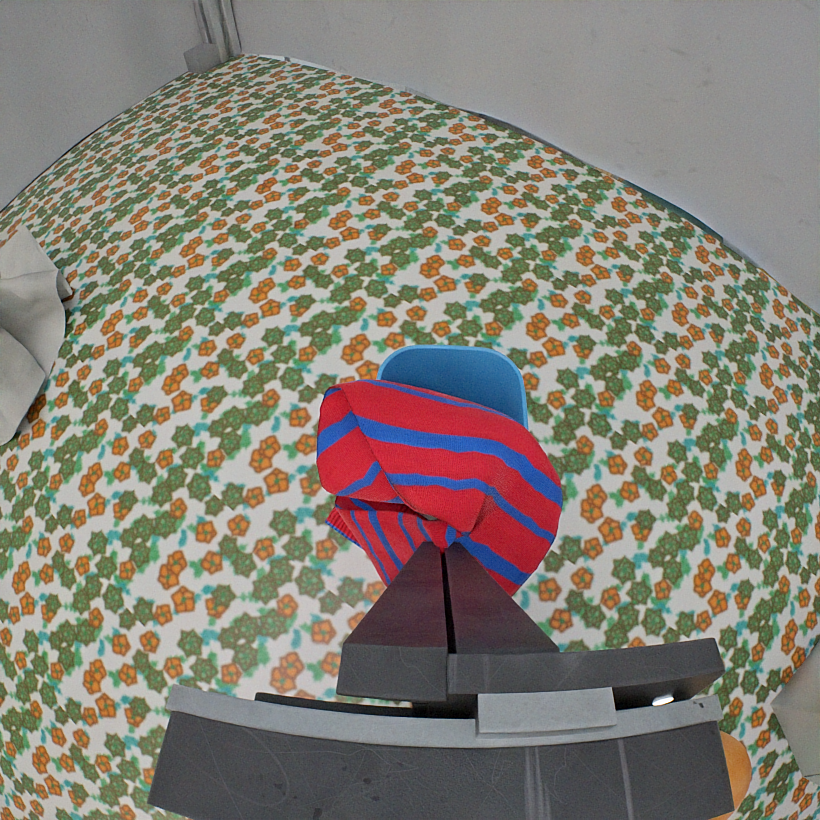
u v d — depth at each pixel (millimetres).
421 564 133
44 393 288
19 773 172
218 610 237
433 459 159
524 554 180
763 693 216
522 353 309
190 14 426
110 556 244
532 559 181
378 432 161
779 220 316
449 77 410
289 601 241
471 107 434
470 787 54
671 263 354
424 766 57
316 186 375
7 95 294
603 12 266
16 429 275
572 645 234
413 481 155
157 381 294
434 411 172
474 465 158
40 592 230
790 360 320
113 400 287
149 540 250
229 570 246
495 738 60
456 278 334
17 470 262
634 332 321
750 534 260
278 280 330
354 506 250
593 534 261
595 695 61
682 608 242
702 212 375
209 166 392
